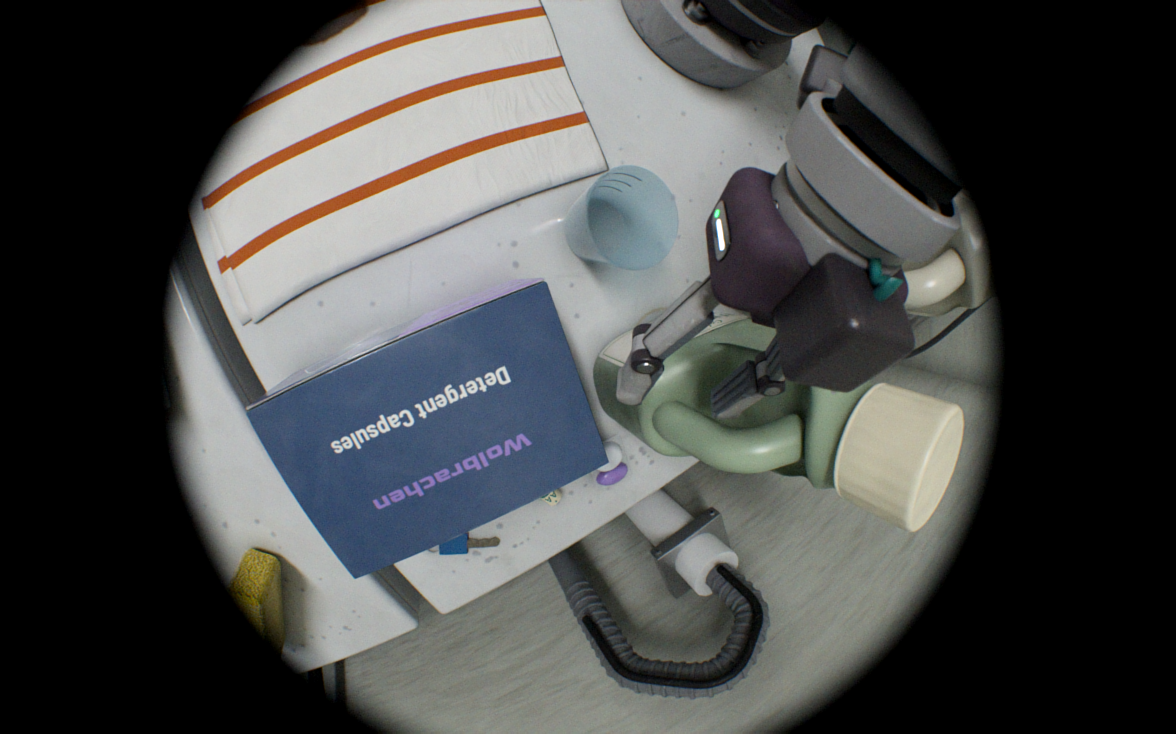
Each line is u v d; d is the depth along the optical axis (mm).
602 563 459
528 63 241
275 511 236
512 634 400
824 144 61
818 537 357
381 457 182
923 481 110
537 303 196
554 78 250
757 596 283
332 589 262
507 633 404
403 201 232
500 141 247
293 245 211
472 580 307
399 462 185
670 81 284
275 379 224
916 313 227
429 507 195
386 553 191
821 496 402
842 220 68
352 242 225
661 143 293
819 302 75
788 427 171
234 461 219
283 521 240
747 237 81
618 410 272
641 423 240
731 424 236
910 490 110
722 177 320
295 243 211
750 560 374
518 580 481
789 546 366
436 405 187
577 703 295
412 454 187
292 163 199
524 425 206
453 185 242
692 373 227
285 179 199
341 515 178
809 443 158
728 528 428
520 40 234
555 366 206
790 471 205
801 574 329
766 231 79
